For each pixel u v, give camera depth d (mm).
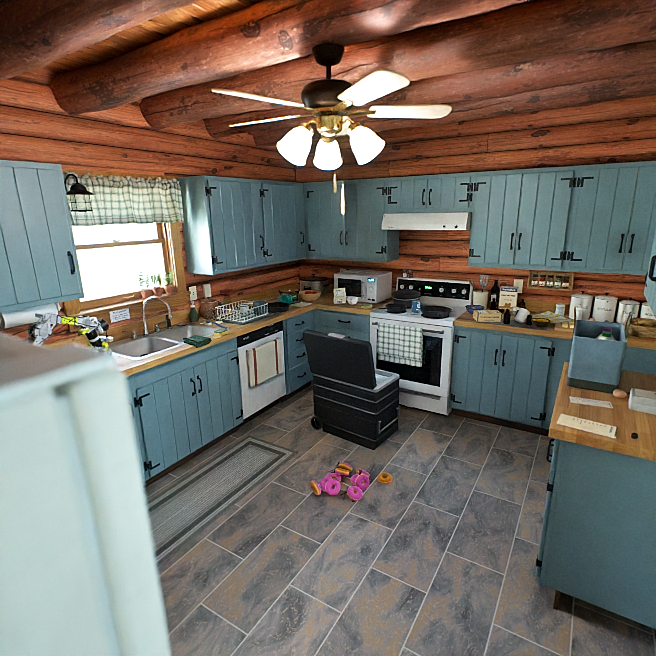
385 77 1342
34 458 311
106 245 3020
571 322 3183
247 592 2069
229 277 4070
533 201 3241
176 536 2428
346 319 4064
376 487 2833
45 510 322
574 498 1781
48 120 2571
